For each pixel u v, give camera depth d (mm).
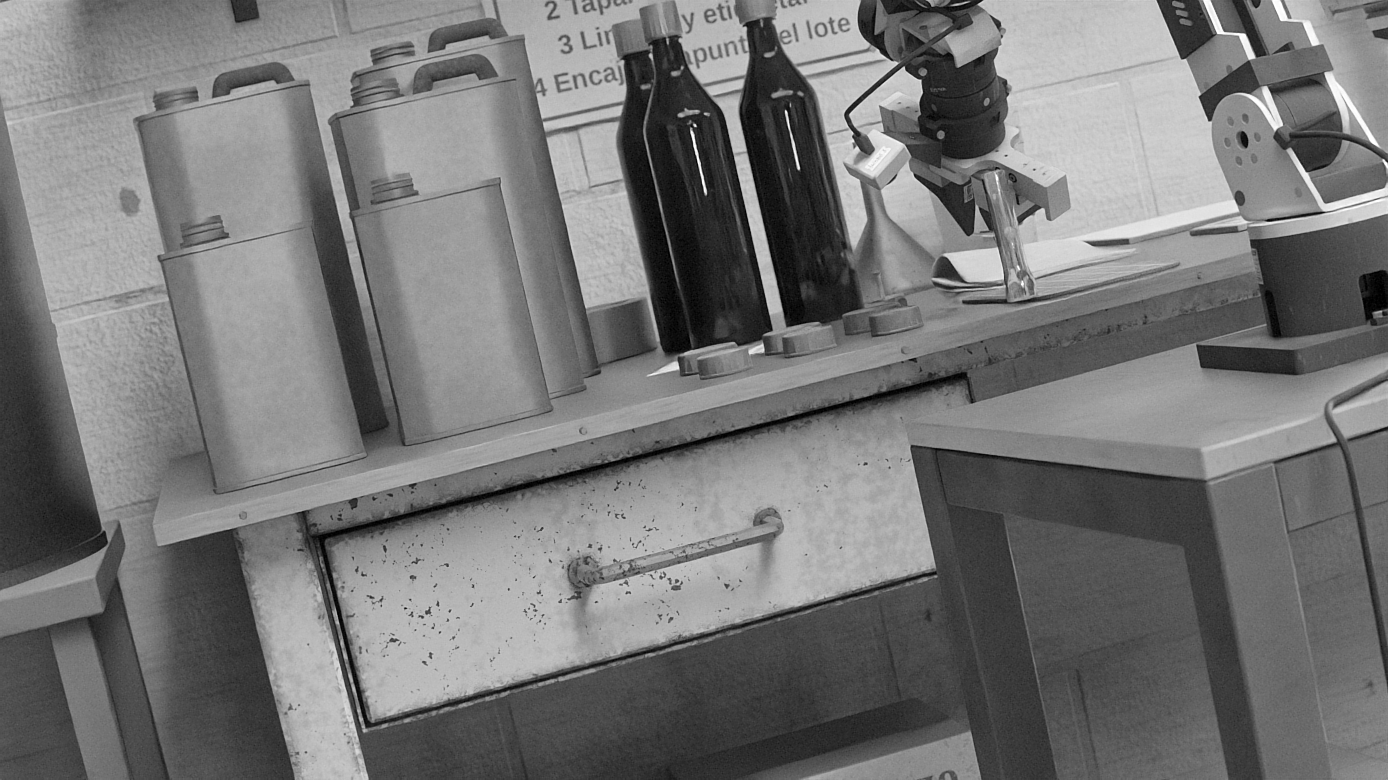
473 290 1599
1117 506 1146
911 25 1595
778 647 2228
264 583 1495
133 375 2078
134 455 2080
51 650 2064
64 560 1701
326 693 1506
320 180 1825
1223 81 1290
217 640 2101
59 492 1719
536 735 2172
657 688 2200
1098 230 2300
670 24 1848
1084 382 1402
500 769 2165
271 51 2105
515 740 2170
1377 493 1071
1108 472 1149
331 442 1570
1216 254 1659
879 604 2253
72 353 2064
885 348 1549
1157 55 2313
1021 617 1398
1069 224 2292
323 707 1505
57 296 2061
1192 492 1057
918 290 2012
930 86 1595
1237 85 1280
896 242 2041
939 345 1558
